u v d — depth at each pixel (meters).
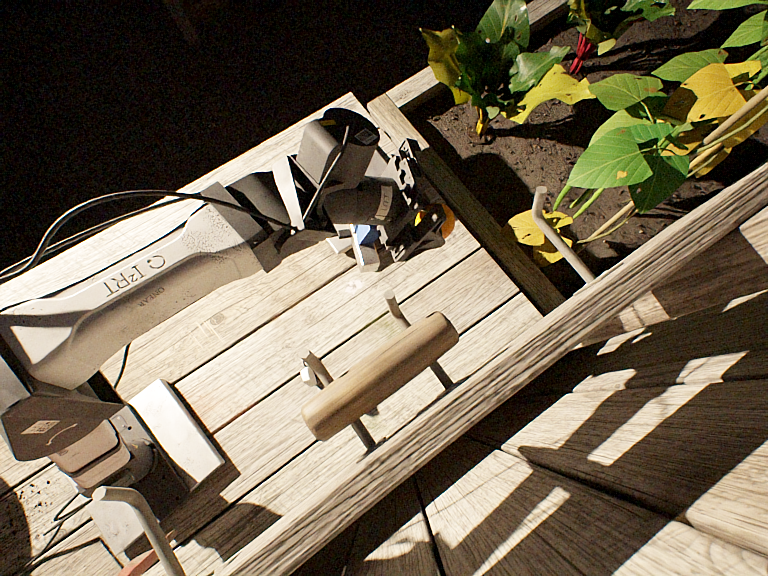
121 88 1.984
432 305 0.777
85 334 0.319
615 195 1.095
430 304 0.778
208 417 0.721
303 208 0.422
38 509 0.685
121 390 0.736
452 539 0.442
